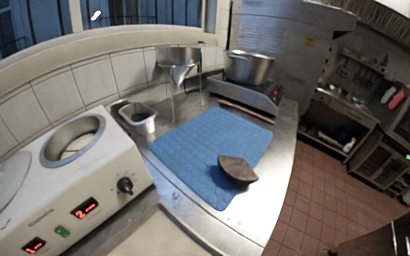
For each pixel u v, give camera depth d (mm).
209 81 687
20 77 144
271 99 533
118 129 237
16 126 168
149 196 257
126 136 221
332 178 1124
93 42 294
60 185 120
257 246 173
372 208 613
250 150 380
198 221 220
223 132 447
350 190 922
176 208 241
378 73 723
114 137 217
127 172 209
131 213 219
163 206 228
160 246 172
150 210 220
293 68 702
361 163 917
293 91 776
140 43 433
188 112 554
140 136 419
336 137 1487
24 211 65
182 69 412
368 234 256
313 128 1578
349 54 970
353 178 1045
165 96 652
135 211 224
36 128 233
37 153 153
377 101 795
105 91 416
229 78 658
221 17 718
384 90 654
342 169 1206
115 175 190
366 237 257
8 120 140
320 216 800
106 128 238
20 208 64
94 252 125
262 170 323
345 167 1223
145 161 337
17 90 148
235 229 206
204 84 867
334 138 1435
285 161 345
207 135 432
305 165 1343
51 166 138
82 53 283
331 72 1301
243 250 170
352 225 594
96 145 196
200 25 746
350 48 864
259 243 177
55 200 105
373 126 792
